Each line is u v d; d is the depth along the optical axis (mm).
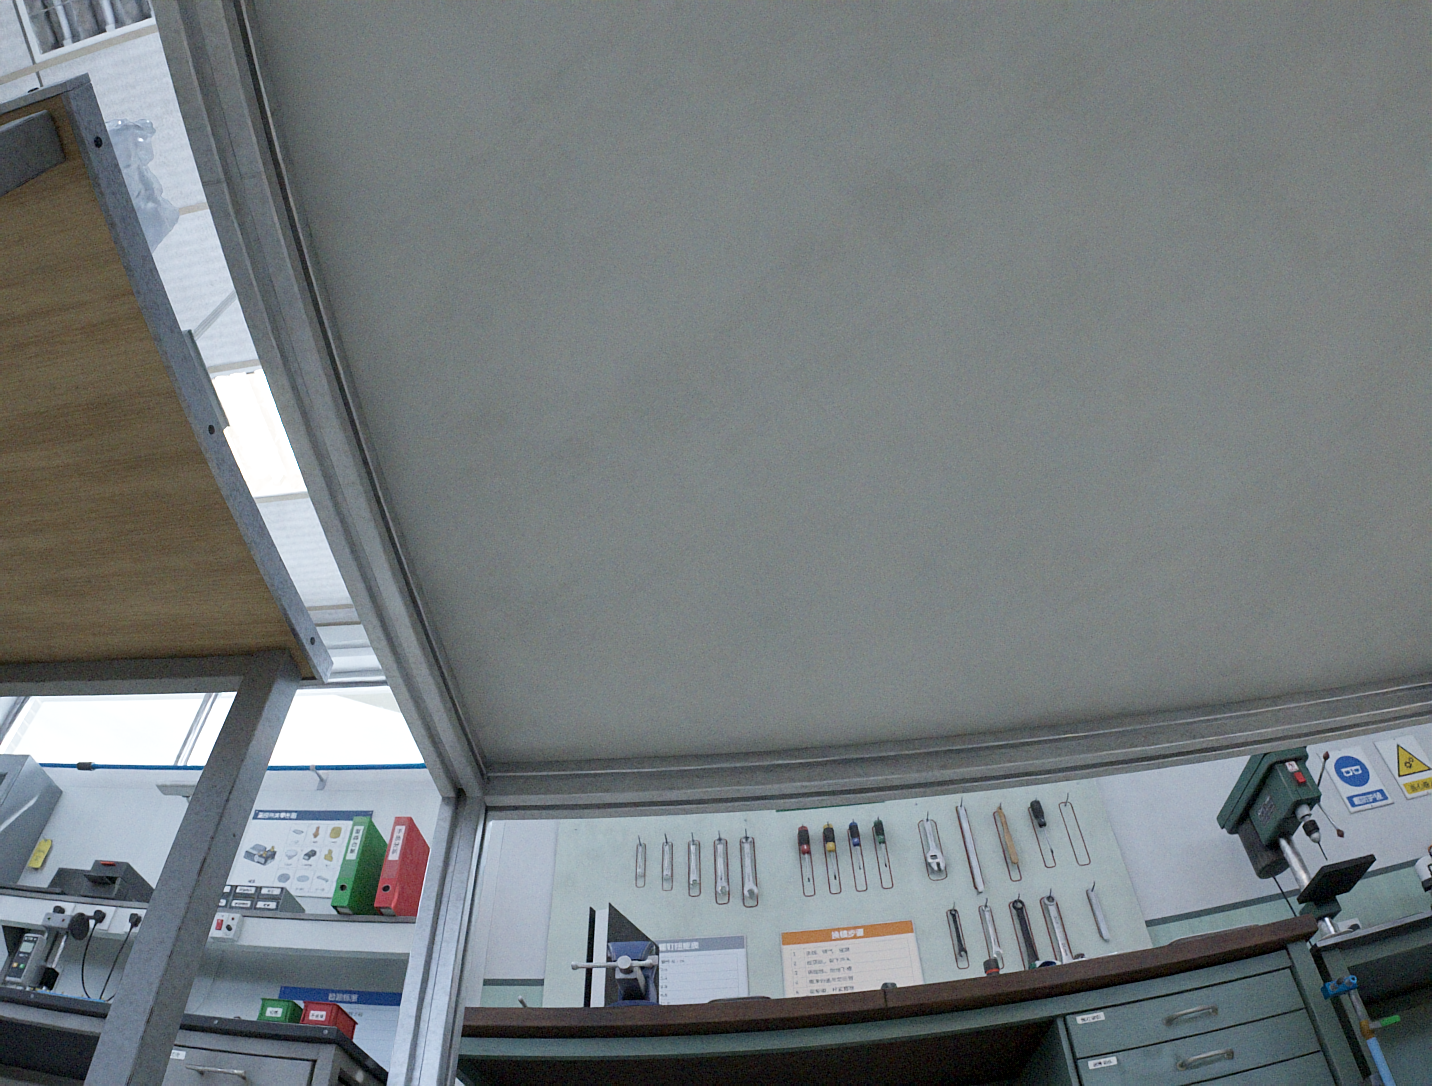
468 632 792
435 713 794
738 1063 1812
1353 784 2591
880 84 508
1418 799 2496
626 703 857
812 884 2581
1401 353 623
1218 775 2727
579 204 553
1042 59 495
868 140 530
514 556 737
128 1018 514
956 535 735
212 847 638
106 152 528
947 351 627
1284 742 881
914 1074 1936
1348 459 692
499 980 2430
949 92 510
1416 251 566
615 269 583
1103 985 1640
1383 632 842
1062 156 535
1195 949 1614
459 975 749
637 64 498
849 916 2482
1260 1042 1469
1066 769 889
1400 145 514
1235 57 486
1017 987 1618
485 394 640
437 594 763
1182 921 2341
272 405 3102
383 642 734
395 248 566
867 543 738
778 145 532
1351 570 779
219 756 709
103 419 650
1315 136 516
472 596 765
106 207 535
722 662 823
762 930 2474
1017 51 492
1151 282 591
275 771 3111
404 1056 660
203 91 452
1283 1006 1517
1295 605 807
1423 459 693
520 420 655
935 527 729
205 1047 1605
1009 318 610
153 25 2173
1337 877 1903
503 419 654
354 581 690
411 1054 665
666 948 2449
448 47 485
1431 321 604
